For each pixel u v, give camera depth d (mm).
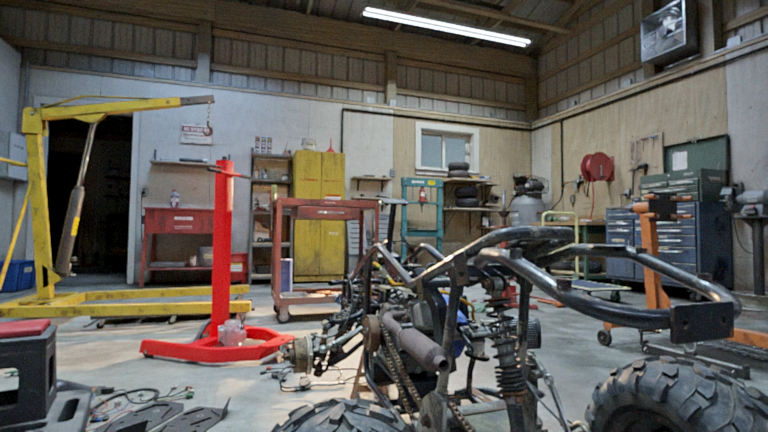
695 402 665
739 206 3676
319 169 5061
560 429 1294
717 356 2087
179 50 5168
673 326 410
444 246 6092
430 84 6330
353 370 1842
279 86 5566
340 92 5848
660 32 4411
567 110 5929
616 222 4543
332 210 2862
